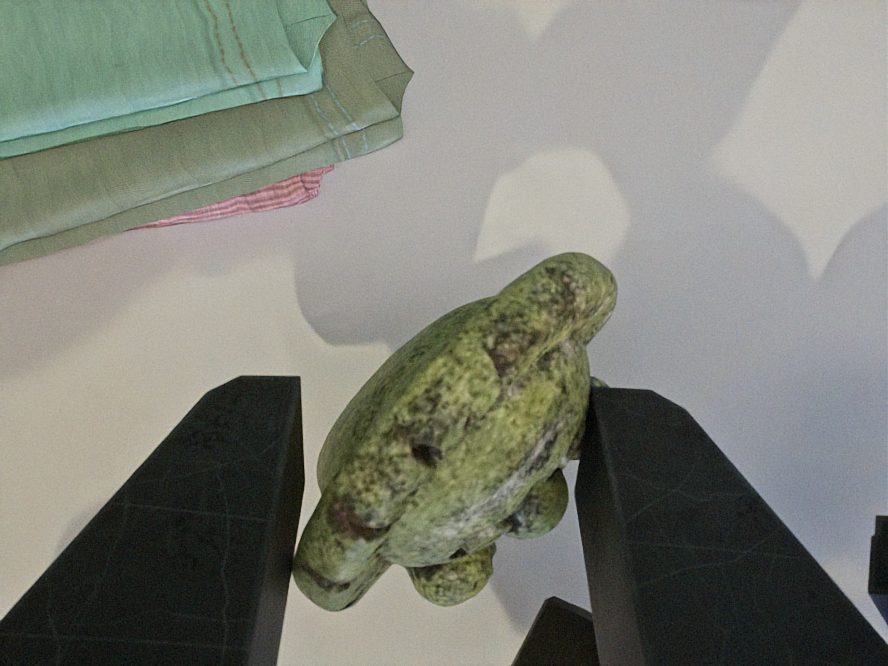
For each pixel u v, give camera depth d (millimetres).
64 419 322
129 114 288
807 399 318
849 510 319
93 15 285
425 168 315
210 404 166
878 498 319
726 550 143
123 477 323
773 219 314
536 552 322
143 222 298
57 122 281
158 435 322
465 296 318
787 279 315
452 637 324
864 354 316
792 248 315
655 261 316
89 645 127
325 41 300
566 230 316
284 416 163
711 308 316
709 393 318
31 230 288
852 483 319
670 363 318
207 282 319
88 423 322
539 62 313
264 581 137
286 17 288
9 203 290
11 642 127
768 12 311
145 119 288
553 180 315
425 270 317
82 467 323
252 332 319
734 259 315
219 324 319
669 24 312
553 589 322
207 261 318
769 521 148
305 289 318
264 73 279
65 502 324
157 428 322
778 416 318
